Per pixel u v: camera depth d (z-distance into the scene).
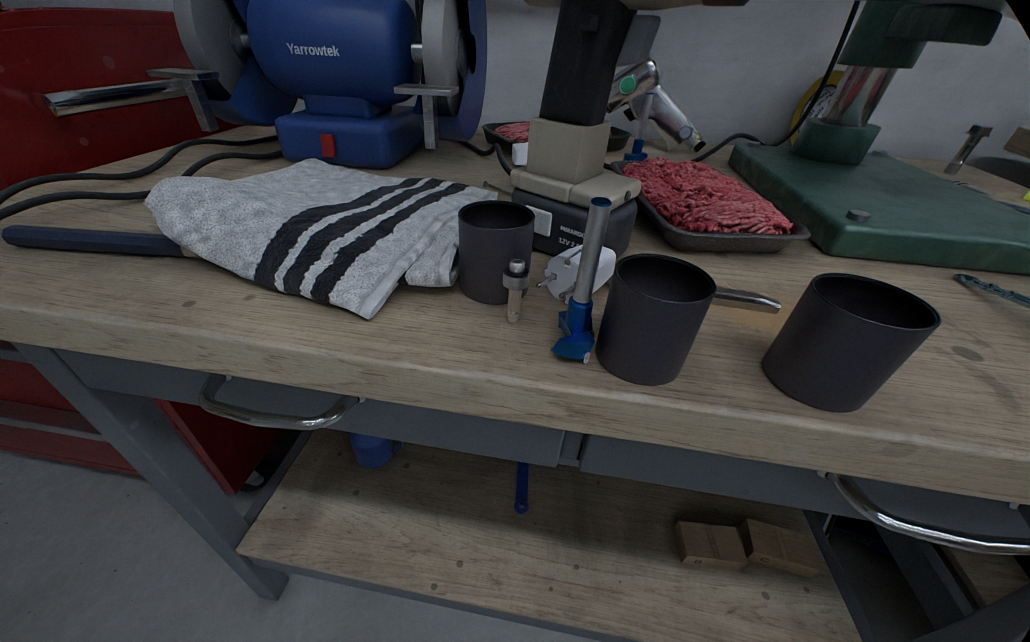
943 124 0.676
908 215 0.365
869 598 0.891
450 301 0.281
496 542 0.716
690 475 0.338
